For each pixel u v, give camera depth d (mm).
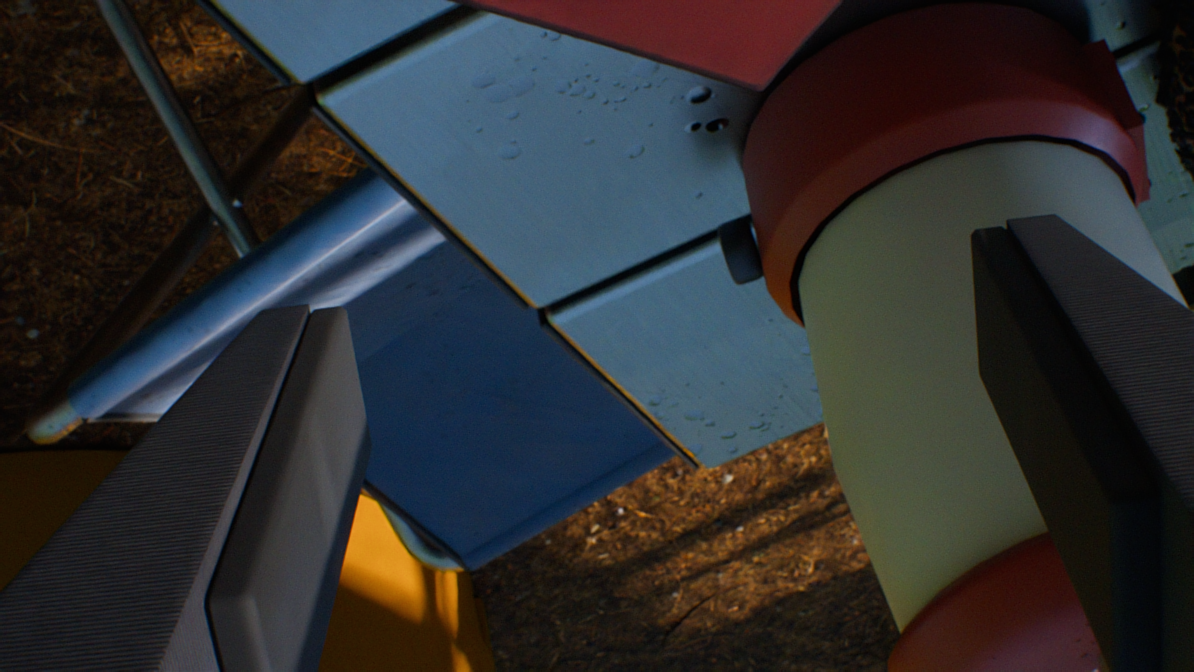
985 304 102
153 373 944
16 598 76
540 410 1089
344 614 1811
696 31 317
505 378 1074
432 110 400
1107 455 78
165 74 1192
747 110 420
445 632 1941
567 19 309
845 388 383
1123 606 77
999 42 394
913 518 362
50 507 1716
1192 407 79
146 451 89
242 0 364
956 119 383
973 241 104
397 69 389
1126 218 385
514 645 2276
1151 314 89
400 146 408
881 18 403
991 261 100
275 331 103
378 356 1068
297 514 87
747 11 315
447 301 1039
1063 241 100
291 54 379
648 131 420
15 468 1731
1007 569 339
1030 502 347
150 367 939
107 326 1074
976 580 342
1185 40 402
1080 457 80
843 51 400
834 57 401
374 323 1020
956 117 383
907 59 392
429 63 389
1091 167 391
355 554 1865
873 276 382
